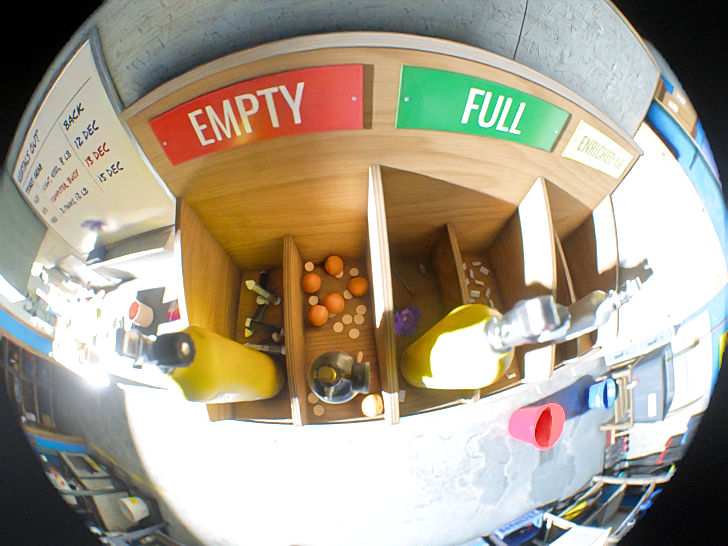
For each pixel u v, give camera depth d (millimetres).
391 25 182
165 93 163
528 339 152
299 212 440
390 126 291
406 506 934
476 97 237
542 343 404
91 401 972
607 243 426
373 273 457
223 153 288
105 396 1063
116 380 560
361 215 469
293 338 437
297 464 1089
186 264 359
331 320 559
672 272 179
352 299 585
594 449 850
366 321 558
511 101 232
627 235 357
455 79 216
